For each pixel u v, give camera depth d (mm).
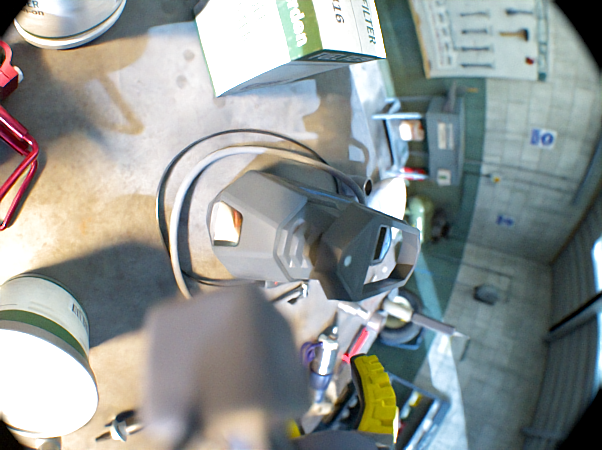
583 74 582
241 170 226
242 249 145
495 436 1228
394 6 1328
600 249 926
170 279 195
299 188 166
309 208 143
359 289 132
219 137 199
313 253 130
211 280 230
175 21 131
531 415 1117
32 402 53
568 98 826
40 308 81
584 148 933
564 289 1533
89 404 82
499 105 1414
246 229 143
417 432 1592
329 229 121
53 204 109
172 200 182
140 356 180
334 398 552
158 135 158
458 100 1565
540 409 1058
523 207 1914
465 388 1819
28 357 57
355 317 574
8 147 73
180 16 132
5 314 57
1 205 76
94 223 136
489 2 787
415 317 634
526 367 1516
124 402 167
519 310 1984
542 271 2038
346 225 122
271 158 251
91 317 141
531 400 1232
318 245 132
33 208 97
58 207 112
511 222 2175
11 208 80
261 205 143
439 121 1579
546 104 1038
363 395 104
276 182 155
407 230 156
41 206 102
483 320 2212
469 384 1821
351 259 120
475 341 2111
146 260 174
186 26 139
